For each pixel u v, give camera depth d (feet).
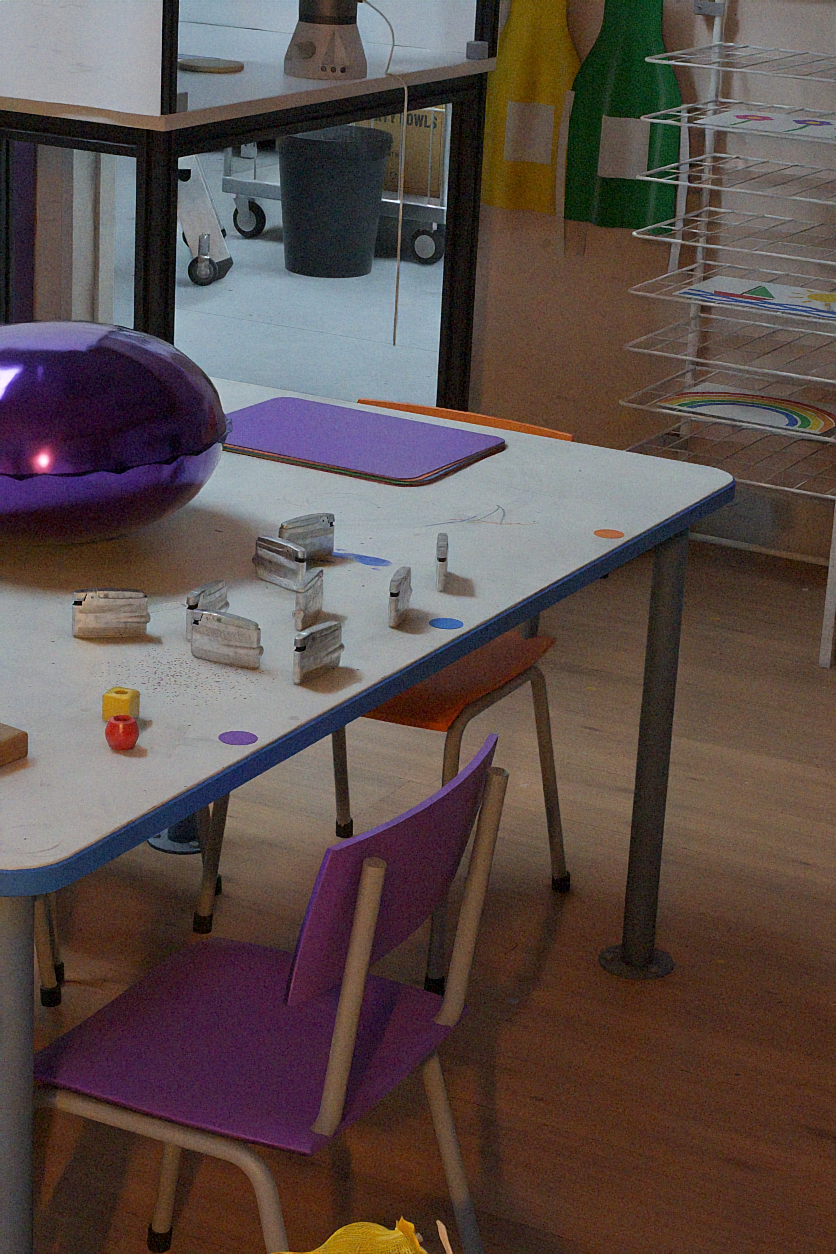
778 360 15.727
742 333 15.791
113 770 6.890
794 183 15.400
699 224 15.620
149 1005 7.571
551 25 15.730
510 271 16.407
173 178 12.234
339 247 22.929
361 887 6.630
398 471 9.650
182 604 8.191
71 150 17.708
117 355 8.456
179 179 22.267
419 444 10.024
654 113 14.607
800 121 14.569
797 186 14.526
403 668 7.757
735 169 15.548
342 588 8.420
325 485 9.534
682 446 16.026
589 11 15.723
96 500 8.294
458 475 9.748
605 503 9.493
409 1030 7.478
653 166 15.544
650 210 15.597
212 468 8.639
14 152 17.617
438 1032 7.465
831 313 14.388
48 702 7.333
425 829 6.886
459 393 15.228
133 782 6.820
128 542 8.769
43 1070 7.131
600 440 16.414
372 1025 7.506
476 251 15.068
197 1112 6.958
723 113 14.718
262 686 7.538
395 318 13.880
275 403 10.509
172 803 6.731
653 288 15.986
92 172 17.937
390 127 23.949
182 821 11.355
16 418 8.218
